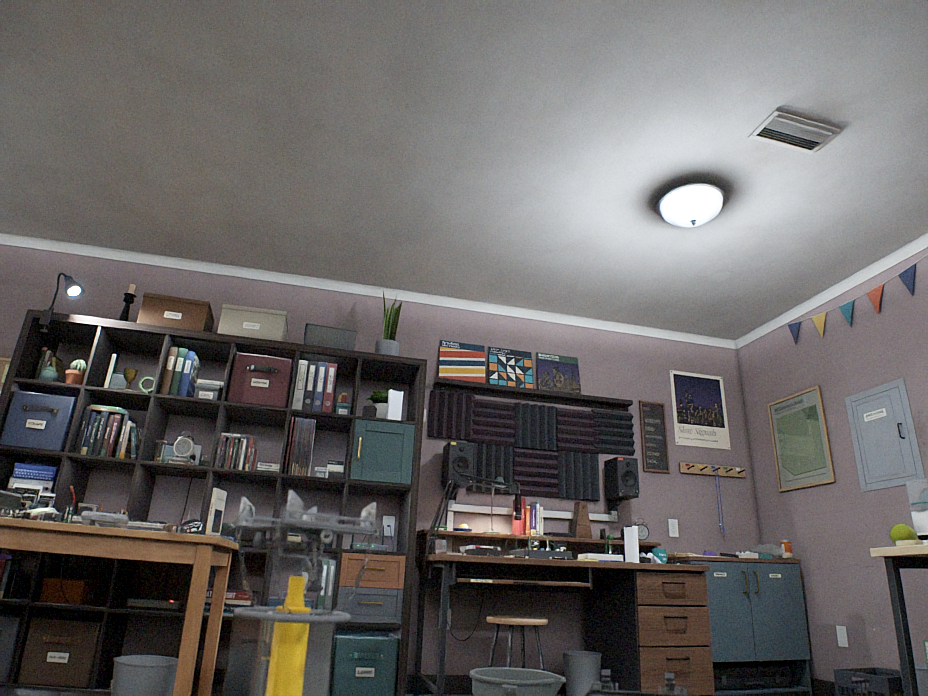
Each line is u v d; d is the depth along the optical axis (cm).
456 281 387.8
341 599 293.5
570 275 373.3
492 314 419.3
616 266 359.9
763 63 213.3
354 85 234.3
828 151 254.6
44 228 344.4
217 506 258.3
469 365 398.0
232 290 379.7
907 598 295.5
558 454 392.1
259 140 267.0
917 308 313.5
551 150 265.6
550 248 344.2
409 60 221.6
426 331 402.5
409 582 303.6
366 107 245.5
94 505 303.1
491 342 411.4
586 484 388.2
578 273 370.4
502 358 407.2
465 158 273.5
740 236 322.1
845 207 291.6
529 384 402.1
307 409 324.6
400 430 331.1
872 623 313.0
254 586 323.5
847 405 351.5
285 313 342.2
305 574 331.6
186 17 205.6
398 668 289.3
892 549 242.0
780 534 390.4
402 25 207.0
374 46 216.0
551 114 244.7
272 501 341.4
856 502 335.9
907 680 229.0
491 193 297.7
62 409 292.5
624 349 435.7
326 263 372.6
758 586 345.0
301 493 346.9
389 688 285.1
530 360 412.1
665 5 193.9
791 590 353.1
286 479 308.2
